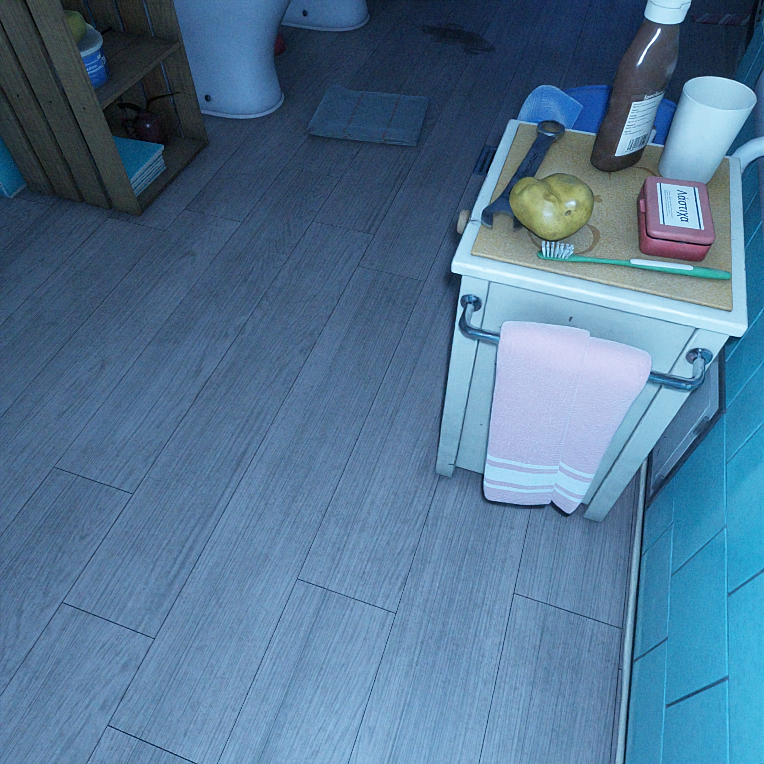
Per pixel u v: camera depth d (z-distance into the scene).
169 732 0.755
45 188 1.428
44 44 1.161
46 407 1.062
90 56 1.189
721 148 0.647
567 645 0.817
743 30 2.002
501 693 0.781
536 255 0.616
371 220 1.384
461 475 0.977
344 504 0.946
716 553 0.623
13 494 0.958
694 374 0.594
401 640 0.821
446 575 0.876
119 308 1.212
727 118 0.615
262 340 1.158
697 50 1.912
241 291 1.241
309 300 1.225
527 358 0.608
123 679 0.792
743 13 2.076
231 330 1.174
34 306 1.216
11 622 0.837
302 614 0.843
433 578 0.874
